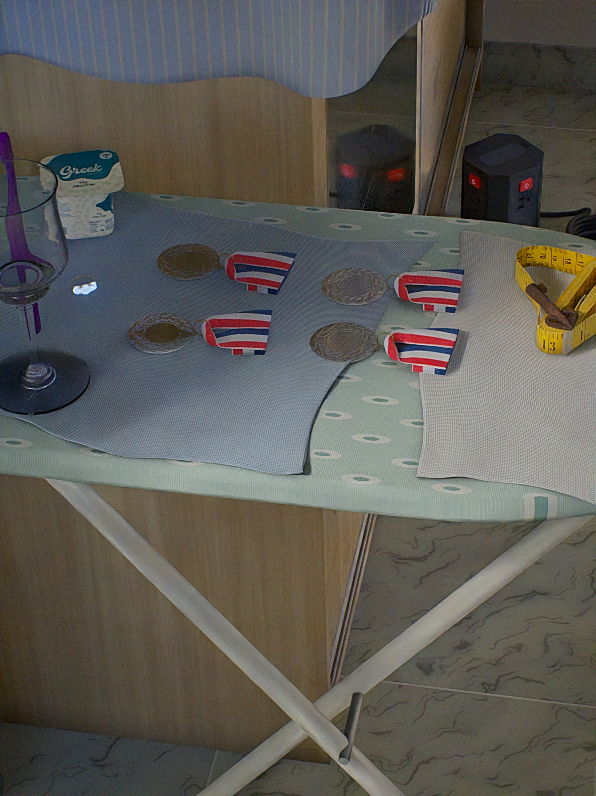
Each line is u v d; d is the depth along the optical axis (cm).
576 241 146.3
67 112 166.9
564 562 243.0
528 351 135.5
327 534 203.6
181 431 129.5
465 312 139.3
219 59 138.1
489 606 237.2
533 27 332.0
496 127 328.0
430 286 140.7
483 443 127.4
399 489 124.5
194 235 148.2
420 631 160.5
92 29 136.9
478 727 221.7
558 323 133.0
